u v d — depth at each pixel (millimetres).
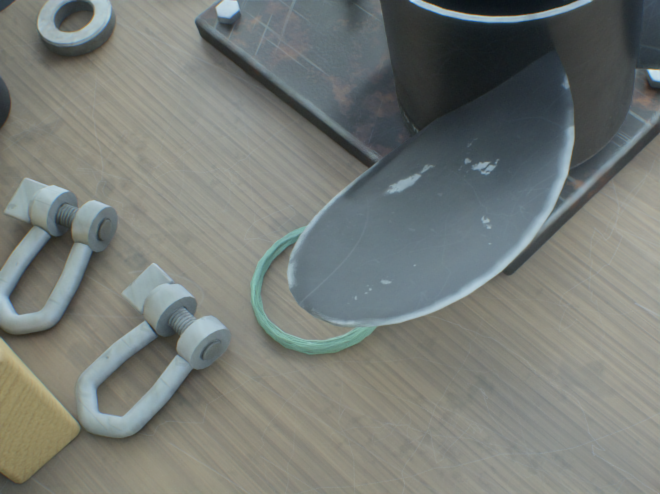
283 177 563
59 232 560
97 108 601
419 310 395
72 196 560
